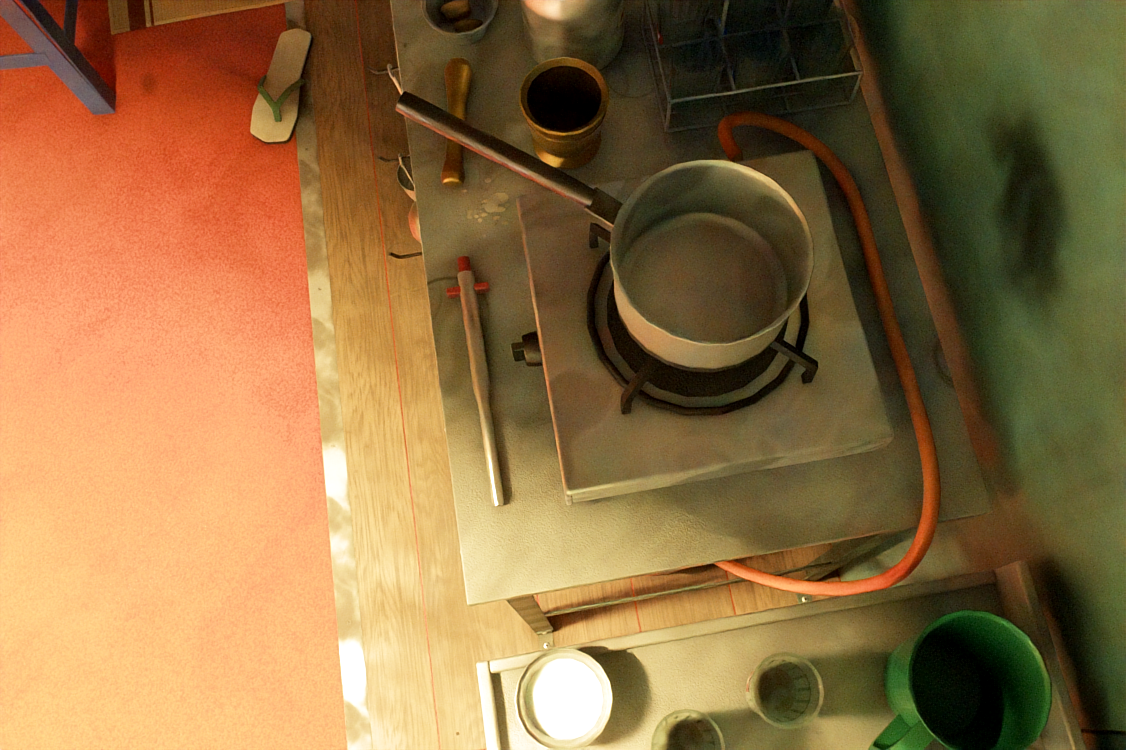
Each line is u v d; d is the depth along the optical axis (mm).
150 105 2007
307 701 1621
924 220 1073
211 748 1600
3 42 2064
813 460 933
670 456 897
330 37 2053
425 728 1603
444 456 1752
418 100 821
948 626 872
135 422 1784
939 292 1065
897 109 1096
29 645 1658
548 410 990
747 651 929
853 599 931
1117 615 817
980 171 926
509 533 950
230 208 1925
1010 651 843
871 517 949
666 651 930
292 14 2072
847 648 928
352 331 1834
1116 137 711
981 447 1025
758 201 869
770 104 1103
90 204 1934
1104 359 773
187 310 1855
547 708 892
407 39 1140
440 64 1128
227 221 1916
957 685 912
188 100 2009
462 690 1621
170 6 2083
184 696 1627
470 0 1148
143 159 1965
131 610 1674
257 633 1658
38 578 1695
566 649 895
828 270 955
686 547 942
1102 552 824
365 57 2035
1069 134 769
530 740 907
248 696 1625
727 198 889
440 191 1074
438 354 1012
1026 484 939
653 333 819
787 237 865
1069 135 770
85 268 1888
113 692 1631
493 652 1640
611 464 895
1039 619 877
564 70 1034
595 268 954
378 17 2067
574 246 968
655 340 831
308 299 1858
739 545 942
